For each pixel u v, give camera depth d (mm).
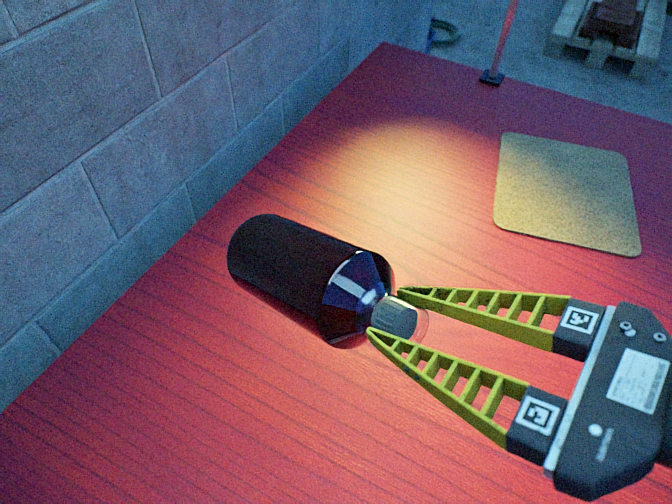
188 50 905
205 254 944
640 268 959
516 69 2969
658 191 1109
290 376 786
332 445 717
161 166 960
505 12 3484
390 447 718
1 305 747
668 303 906
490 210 1050
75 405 743
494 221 1023
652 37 2994
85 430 719
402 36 1993
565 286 923
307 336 835
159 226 1026
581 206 1062
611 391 269
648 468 248
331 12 1358
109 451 701
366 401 763
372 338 353
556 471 248
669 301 909
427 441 726
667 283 936
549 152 1182
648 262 969
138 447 706
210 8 916
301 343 825
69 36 682
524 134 1233
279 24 1147
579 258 970
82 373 777
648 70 2881
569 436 256
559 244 993
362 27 1592
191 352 808
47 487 668
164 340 820
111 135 823
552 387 789
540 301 336
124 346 811
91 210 839
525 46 3164
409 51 1490
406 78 1388
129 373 780
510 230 1010
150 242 1018
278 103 1283
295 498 670
